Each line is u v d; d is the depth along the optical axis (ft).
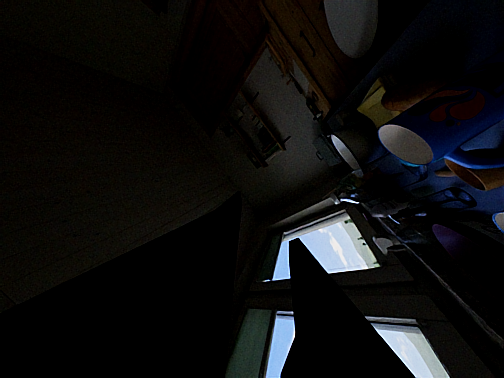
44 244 1.998
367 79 1.095
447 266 1.147
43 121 2.714
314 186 5.178
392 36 2.176
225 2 4.225
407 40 0.677
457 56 0.557
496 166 0.448
